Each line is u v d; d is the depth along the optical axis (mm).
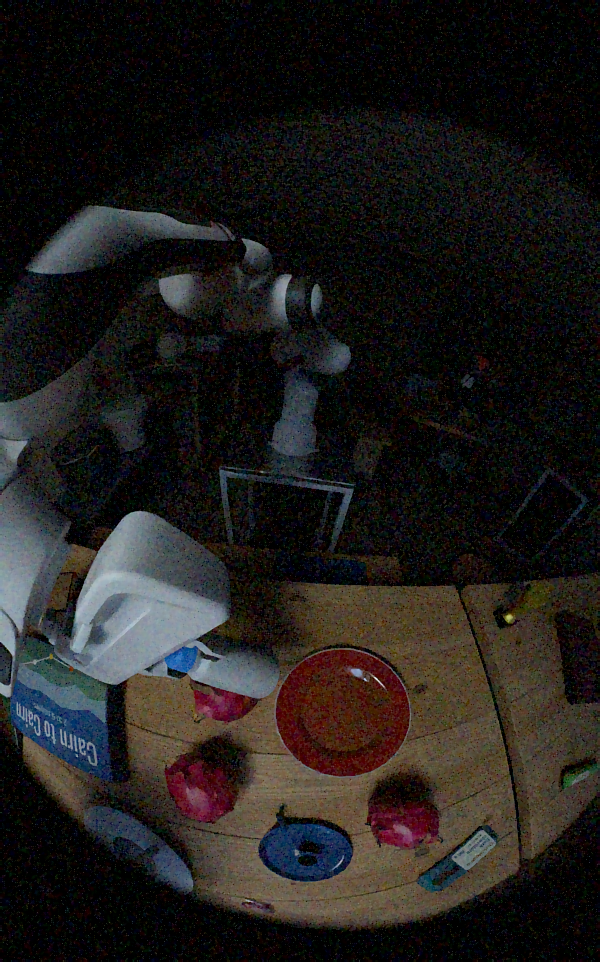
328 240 1599
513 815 134
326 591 449
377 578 872
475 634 527
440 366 3644
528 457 2513
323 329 502
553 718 296
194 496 1486
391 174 369
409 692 336
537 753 238
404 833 110
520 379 3074
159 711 204
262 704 273
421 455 2958
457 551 1780
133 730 160
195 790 105
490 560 1807
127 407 820
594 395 1803
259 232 1347
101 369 697
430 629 438
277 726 242
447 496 2200
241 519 1465
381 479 2248
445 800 187
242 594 395
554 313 1345
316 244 1759
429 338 3531
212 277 118
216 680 157
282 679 310
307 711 280
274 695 288
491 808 160
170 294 134
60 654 72
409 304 3101
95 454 635
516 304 1727
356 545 1566
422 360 3836
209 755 169
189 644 127
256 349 2250
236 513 1488
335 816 161
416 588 506
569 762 197
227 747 207
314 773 212
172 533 106
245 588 405
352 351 3686
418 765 239
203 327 1717
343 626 405
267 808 151
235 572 733
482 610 500
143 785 100
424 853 102
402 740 258
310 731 258
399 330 3450
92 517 630
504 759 239
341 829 143
